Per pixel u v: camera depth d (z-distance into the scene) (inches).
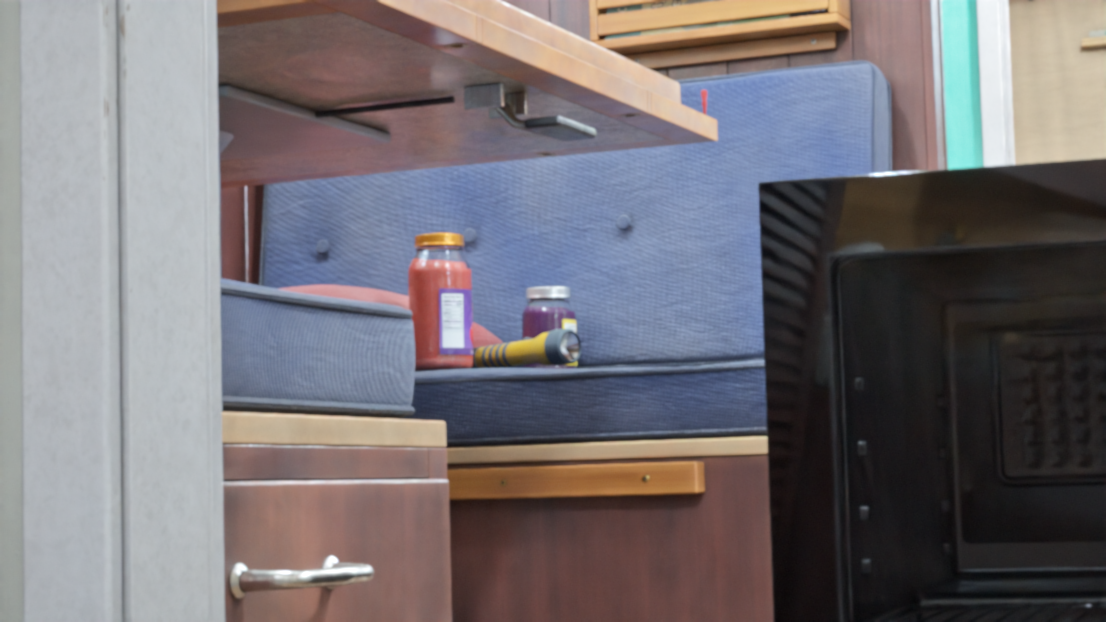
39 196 38.30
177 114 39.68
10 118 39.31
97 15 38.04
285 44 71.84
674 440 94.42
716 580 93.32
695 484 92.88
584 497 96.08
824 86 111.99
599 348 114.51
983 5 207.73
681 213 113.68
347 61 74.92
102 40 37.99
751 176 112.42
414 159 97.13
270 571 50.34
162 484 38.56
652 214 114.52
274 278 123.66
